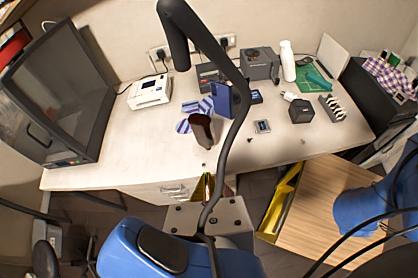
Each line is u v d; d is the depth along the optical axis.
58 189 0.491
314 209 0.480
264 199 1.150
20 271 0.445
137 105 0.642
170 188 0.747
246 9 0.581
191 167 0.500
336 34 0.685
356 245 0.384
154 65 0.757
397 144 0.675
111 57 0.651
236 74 0.060
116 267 0.062
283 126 0.552
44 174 0.516
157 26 0.588
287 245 0.431
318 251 0.404
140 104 0.655
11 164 0.774
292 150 0.501
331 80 0.669
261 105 0.609
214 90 0.493
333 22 0.624
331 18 0.605
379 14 0.524
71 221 1.075
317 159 0.574
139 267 0.060
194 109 0.598
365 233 0.391
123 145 0.564
